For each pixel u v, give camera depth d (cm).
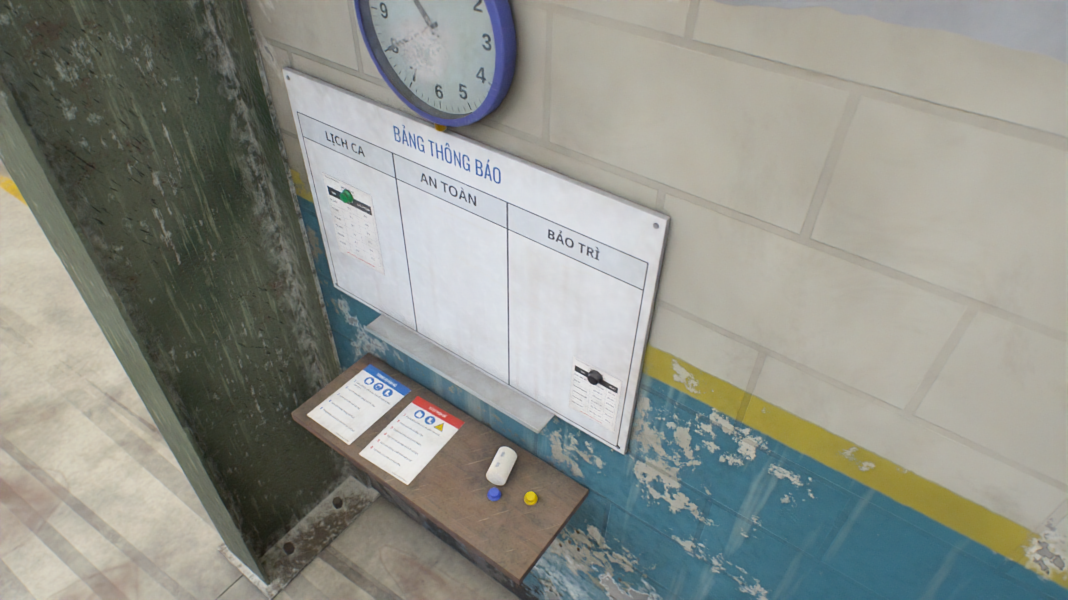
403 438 159.8
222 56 139.5
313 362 202.0
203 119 141.8
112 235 136.3
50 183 114.0
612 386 123.1
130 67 125.9
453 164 116.3
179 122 137.9
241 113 148.4
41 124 117.9
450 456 156.3
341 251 157.0
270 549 222.9
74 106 121.0
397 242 140.5
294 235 167.2
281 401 197.6
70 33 115.8
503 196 113.0
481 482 151.3
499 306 131.0
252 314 174.8
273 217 167.4
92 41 119.0
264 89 139.6
